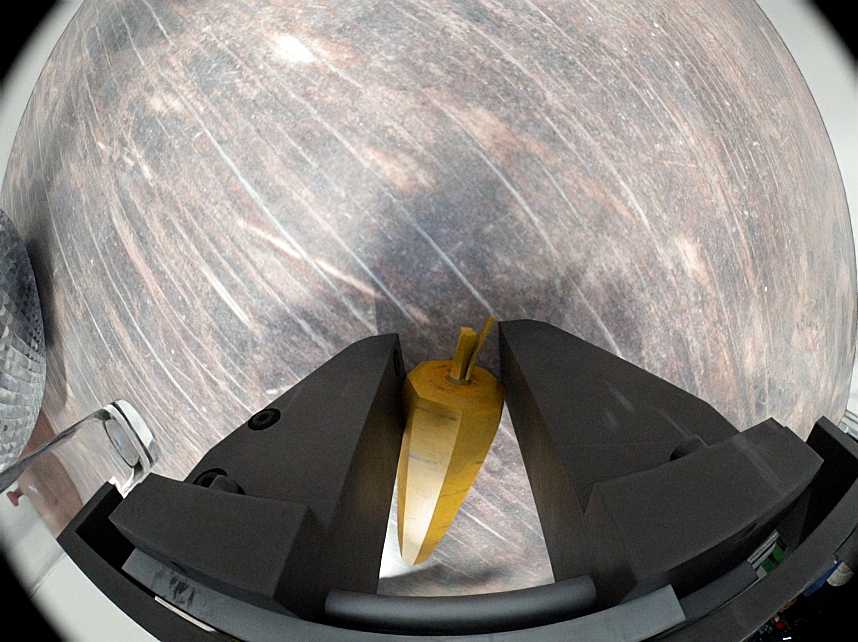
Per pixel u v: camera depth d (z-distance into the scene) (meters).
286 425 0.055
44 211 0.086
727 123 0.077
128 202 0.091
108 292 0.101
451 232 0.095
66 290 0.101
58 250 0.095
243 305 0.102
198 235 0.095
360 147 0.089
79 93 0.066
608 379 0.056
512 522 0.126
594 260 0.096
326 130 0.087
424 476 0.085
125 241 0.095
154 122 0.081
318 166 0.090
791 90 0.061
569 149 0.087
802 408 0.116
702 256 0.094
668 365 0.105
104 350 0.110
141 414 0.119
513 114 0.085
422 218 0.094
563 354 0.069
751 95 0.070
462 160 0.090
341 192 0.092
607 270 0.097
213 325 0.104
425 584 0.143
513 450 0.115
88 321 0.106
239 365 0.108
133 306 0.103
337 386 0.069
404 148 0.089
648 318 0.101
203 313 0.103
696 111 0.078
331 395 0.065
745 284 0.096
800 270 0.091
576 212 0.093
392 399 0.079
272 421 0.056
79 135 0.076
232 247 0.097
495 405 0.079
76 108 0.070
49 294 0.102
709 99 0.076
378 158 0.090
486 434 0.080
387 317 0.102
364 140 0.088
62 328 0.108
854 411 0.106
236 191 0.092
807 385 0.111
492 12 0.074
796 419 0.118
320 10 0.073
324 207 0.094
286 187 0.092
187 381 0.111
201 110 0.082
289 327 0.104
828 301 0.094
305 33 0.076
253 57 0.078
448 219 0.094
